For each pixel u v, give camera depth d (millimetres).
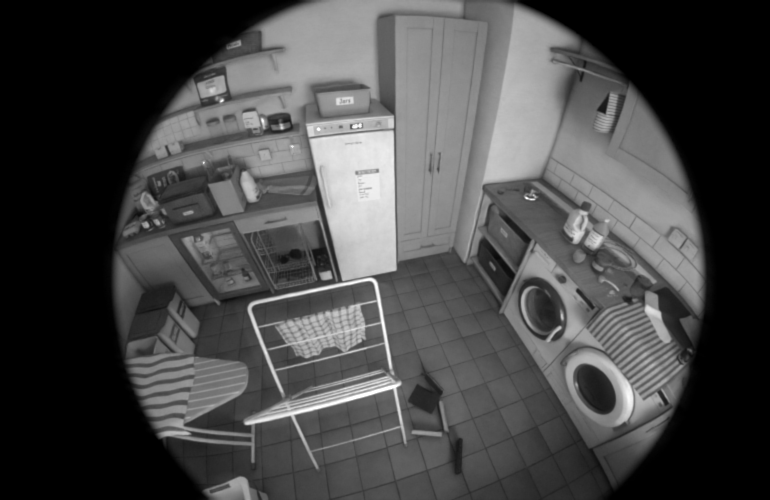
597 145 1630
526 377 1890
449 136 1916
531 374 1906
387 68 1634
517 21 1281
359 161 1724
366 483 1417
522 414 1704
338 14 1498
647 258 1464
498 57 1515
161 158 1592
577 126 1739
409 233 2476
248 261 2009
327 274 2462
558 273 1558
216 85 1446
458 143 1977
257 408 1689
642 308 1218
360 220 2056
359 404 1745
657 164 1052
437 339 2109
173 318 1811
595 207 1769
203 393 916
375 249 2314
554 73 1576
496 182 2123
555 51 1400
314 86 1803
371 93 1959
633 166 1179
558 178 2036
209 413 1633
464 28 1401
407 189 2137
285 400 1162
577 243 1571
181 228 1656
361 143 1643
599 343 1347
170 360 996
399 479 1439
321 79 1783
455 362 1973
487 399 1780
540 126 1856
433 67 1535
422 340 2100
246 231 1869
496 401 1770
